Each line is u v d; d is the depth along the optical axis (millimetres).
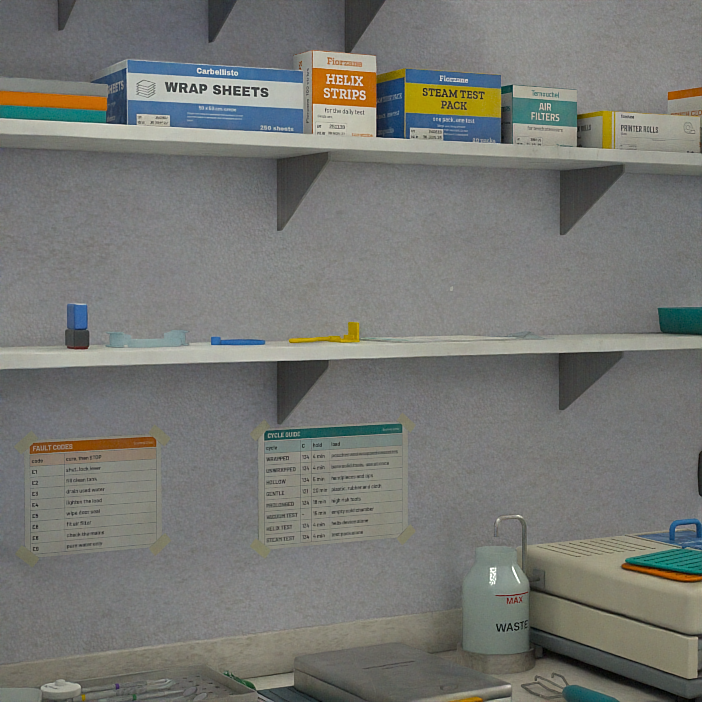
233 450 2390
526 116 2459
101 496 2287
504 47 2603
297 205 2346
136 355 2084
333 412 2472
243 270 2386
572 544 2603
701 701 2272
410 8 2512
